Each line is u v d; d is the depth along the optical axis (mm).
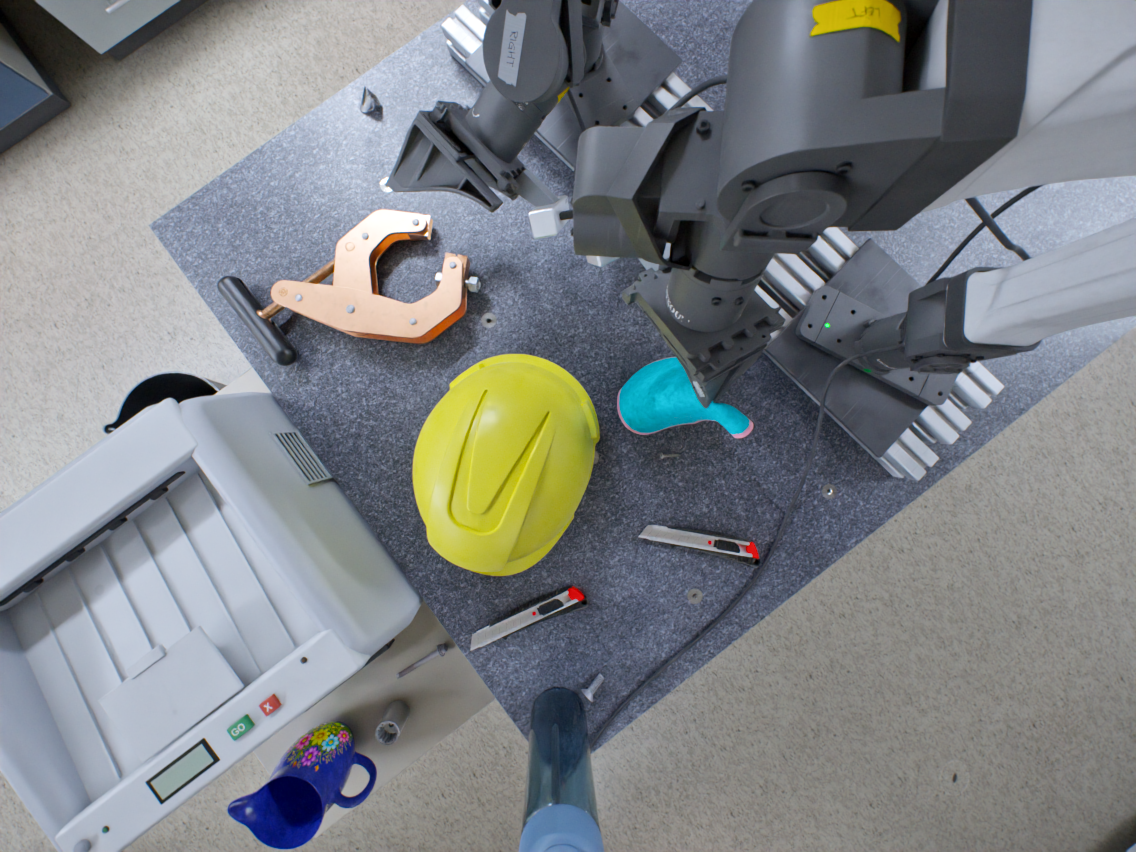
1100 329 568
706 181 196
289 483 469
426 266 555
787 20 141
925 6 138
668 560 549
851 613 1425
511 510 381
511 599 544
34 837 1358
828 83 134
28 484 1392
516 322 555
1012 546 1442
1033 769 1419
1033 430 1455
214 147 1438
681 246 253
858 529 554
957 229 569
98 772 423
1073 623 1437
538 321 556
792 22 140
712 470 553
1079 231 572
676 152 198
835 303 506
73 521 407
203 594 442
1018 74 117
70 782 416
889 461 541
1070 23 115
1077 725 1426
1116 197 575
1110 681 1433
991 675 1426
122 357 1410
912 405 514
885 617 1427
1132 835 1418
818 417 502
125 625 443
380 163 559
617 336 557
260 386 673
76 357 1408
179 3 1414
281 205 555
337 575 440
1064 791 1418
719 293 259
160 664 406
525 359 501
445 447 393
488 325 555
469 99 563
